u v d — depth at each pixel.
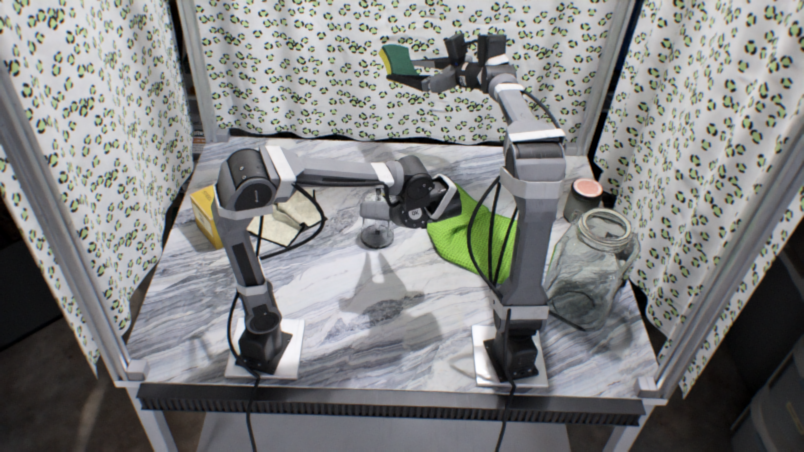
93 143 1.087
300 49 1.543
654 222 1.278
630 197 1.452
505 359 1.085
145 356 1.199
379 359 1.212
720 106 1.064
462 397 1.163
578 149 1.688
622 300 1.342
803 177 0.815
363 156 1.671
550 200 0.995
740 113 1.021
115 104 1.149
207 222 1.368
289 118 1.709
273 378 1.170
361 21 1.489
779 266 1.957
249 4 1.478
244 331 1.137
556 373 1.204
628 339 1.269
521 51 1.556
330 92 1.647
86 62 1.035
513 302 1.093
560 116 1.687
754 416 1.813
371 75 1.587
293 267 1.376
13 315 2.098
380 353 1.222
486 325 1.281
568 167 1.669
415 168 1.037
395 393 1.164
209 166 1.618
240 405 1.156
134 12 1.239
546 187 0.986
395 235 1.460
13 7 0.862
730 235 0.998
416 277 1.368
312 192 1.532
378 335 1.253
